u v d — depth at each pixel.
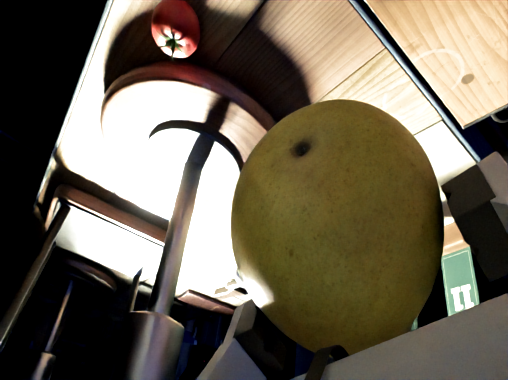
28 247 1.213
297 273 0.081
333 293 0.079
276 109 0.510
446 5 0.357
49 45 1.955
